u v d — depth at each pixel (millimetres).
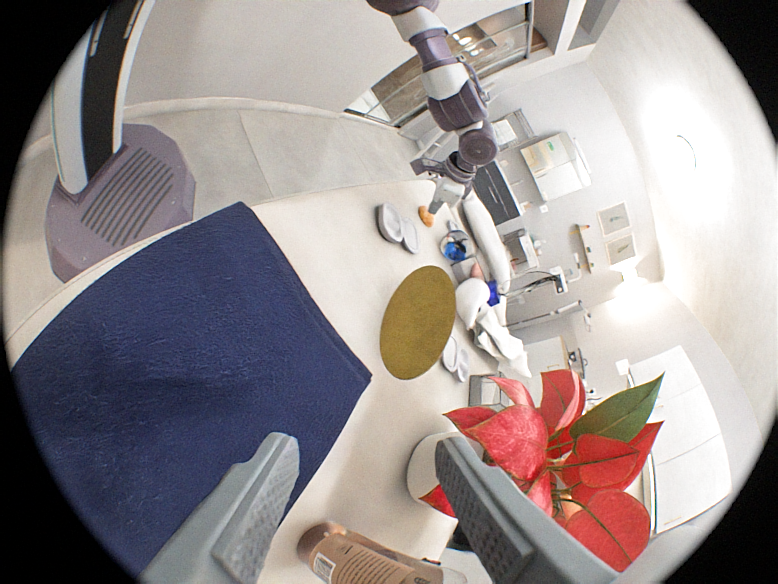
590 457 131
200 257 145
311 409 185
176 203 387
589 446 135
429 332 290
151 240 131
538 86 1856
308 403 185
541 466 150
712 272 742
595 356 1941
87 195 154
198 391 115
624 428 133
